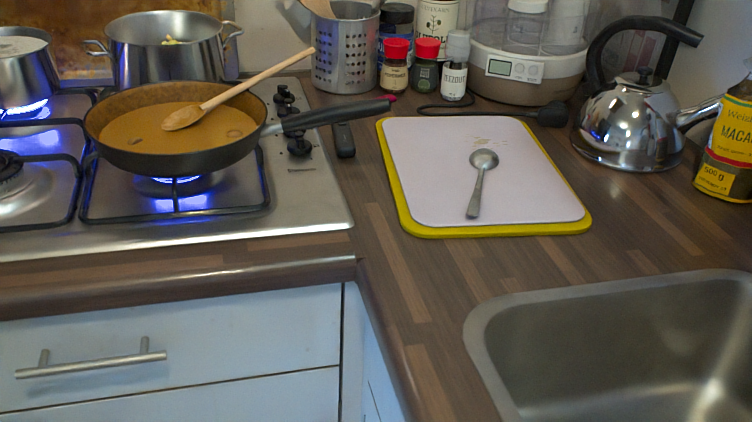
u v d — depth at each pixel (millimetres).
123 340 801
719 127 906
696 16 1062
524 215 867
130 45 971
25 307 724
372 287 754
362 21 1137
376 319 721
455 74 1163
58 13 1118
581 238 850
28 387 804
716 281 790
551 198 906
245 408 909
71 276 742
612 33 998
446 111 1162
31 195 857
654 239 855
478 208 862
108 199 872
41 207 850
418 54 1188
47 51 994
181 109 931
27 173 888
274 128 874
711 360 843
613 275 788
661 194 953
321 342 878
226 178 931
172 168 804
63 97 1134
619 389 835
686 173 1009
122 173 930
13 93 967
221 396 887
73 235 797
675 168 1021
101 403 845
